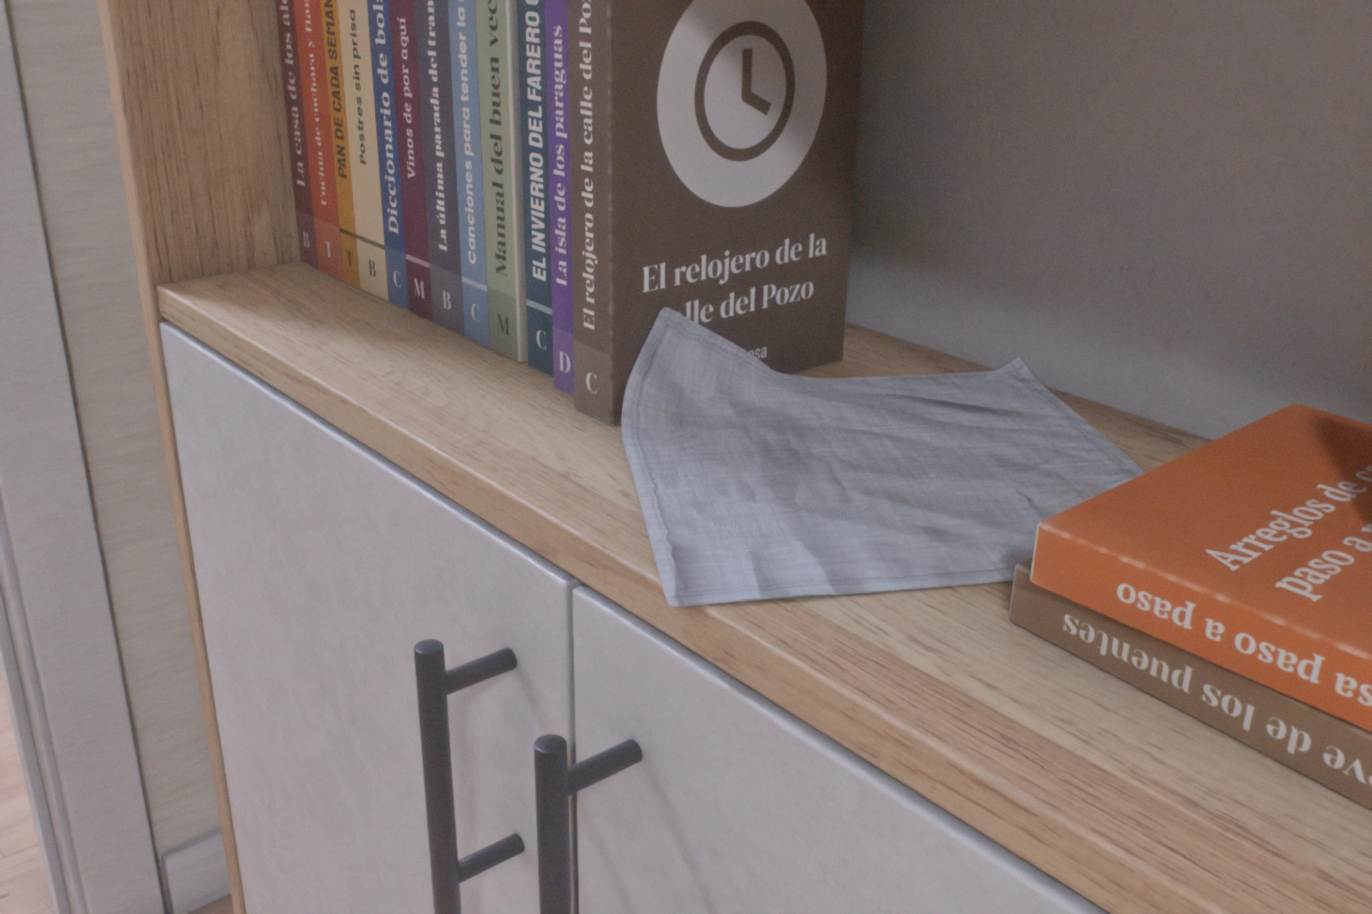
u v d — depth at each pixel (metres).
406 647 0.636
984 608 0.447
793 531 0.495
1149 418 0.616
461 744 0.614
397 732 0.670
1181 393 0.600
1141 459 0.570
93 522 1.180
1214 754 0.372
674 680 0.465
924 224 0.691
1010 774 0.362
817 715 0.411
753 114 0.590
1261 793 0.356
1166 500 0.424
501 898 0.622
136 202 0.776
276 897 0.910
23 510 1.136
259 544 0.760
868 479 0.541
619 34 0.530
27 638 1.185
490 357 0.681
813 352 0.665
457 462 0.556
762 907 0.457
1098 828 0.341
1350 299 0.532
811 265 0.645
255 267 0.835
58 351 1.114
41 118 1.060
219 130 0.794
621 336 0.580
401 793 0.686
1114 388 0.627
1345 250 0.528
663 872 0.502
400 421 0.596
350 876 0.780
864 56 0.694
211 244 0.812
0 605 1.200
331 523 0.670
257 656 0.813
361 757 0.718
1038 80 0.618
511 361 0.675
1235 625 0.365
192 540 0.857
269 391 0.696
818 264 0.648
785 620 0.438
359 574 0.658
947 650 0.422
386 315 0.745
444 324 0.721
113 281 1.138
